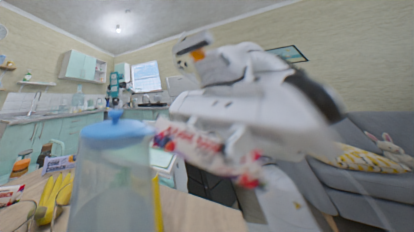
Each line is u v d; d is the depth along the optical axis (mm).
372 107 1250
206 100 209
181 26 2549
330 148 98
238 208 960
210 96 215
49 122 1403
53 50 2218
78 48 2755
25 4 1802
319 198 847
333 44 1558
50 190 327
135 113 2189
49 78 2010
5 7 1767
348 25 1552
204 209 287
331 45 1563
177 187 517
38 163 591
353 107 1308
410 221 688
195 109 205
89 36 2757
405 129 1020
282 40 1846
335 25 1613
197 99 229
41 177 446
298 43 1738
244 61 249
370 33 1437
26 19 1974
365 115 1154
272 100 140
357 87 1342
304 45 1697
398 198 719
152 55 3124
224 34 2350
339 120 181
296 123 109
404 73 1229
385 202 744
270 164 360
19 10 1890
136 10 2033
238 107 159
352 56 1442
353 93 1341
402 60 1262
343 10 1627
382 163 798
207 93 223
